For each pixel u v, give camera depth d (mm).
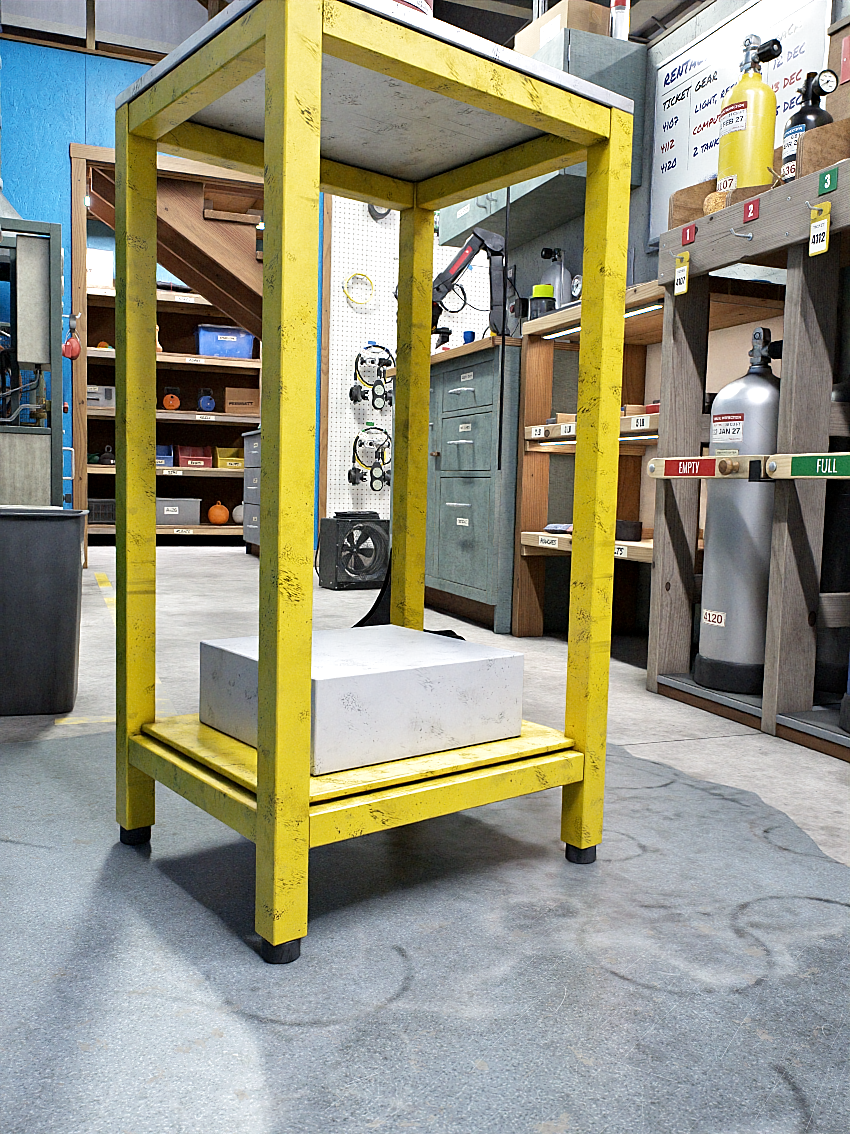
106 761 1509
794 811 1366
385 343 5182
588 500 1110
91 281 6138
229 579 4369
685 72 2764
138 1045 755
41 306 3508
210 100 988
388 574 2518
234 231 4973
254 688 1061
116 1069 724
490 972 884
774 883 1103
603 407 1095
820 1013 828
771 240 1755
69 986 840
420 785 990
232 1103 688
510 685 1127
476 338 5368
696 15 2744
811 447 1756
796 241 1697
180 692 2025
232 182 4843
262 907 893
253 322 5853
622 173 1082
